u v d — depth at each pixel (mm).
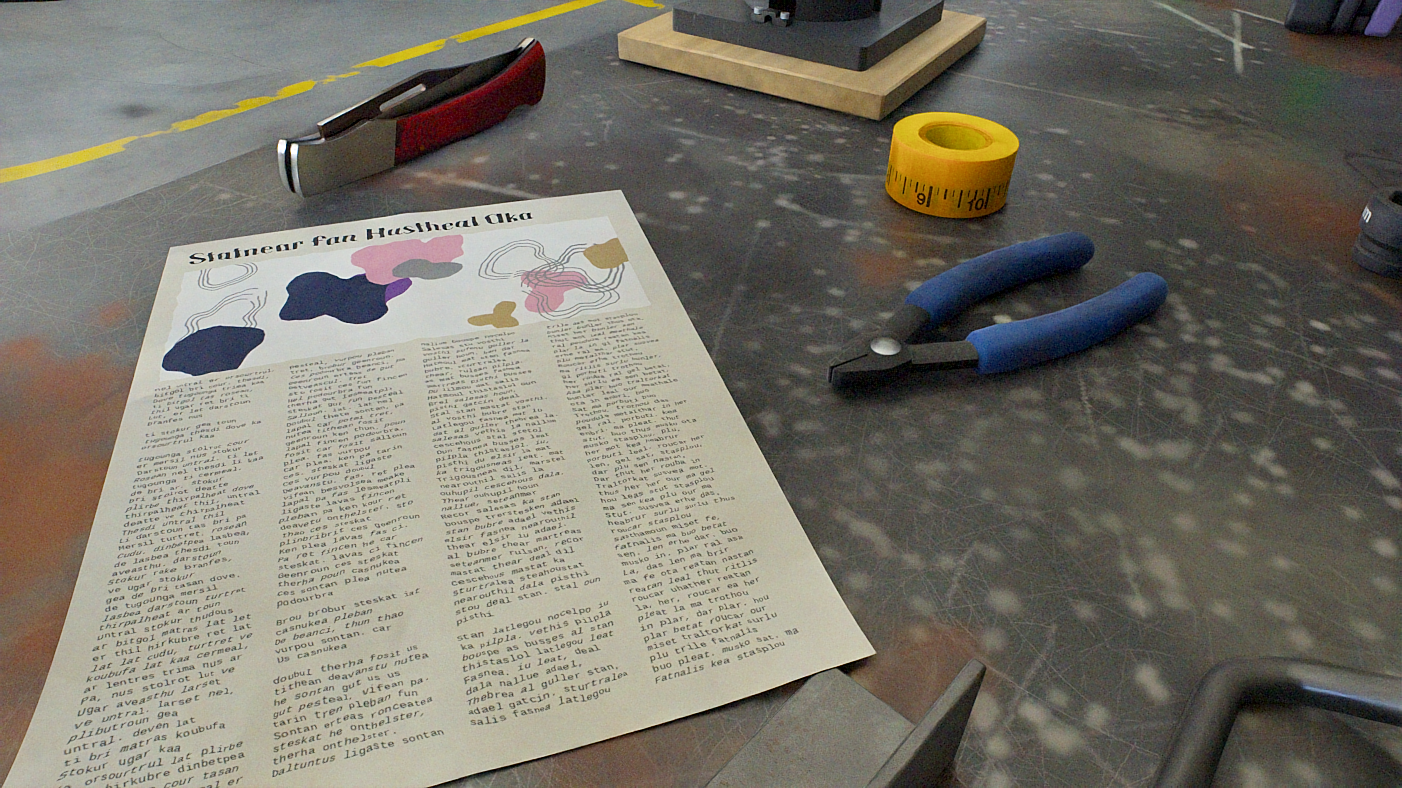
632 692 235
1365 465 314
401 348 349
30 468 292
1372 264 418
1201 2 804
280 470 295
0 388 325
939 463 309
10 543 267
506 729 225
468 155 490
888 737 224
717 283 395
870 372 331
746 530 280
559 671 239
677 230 432
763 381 341
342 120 439
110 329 356
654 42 592
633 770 219
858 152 508
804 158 500
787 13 572
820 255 417
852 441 316
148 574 259
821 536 281
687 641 248
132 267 393
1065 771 222
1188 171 505
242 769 214
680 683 237
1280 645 253
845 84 540
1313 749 227
